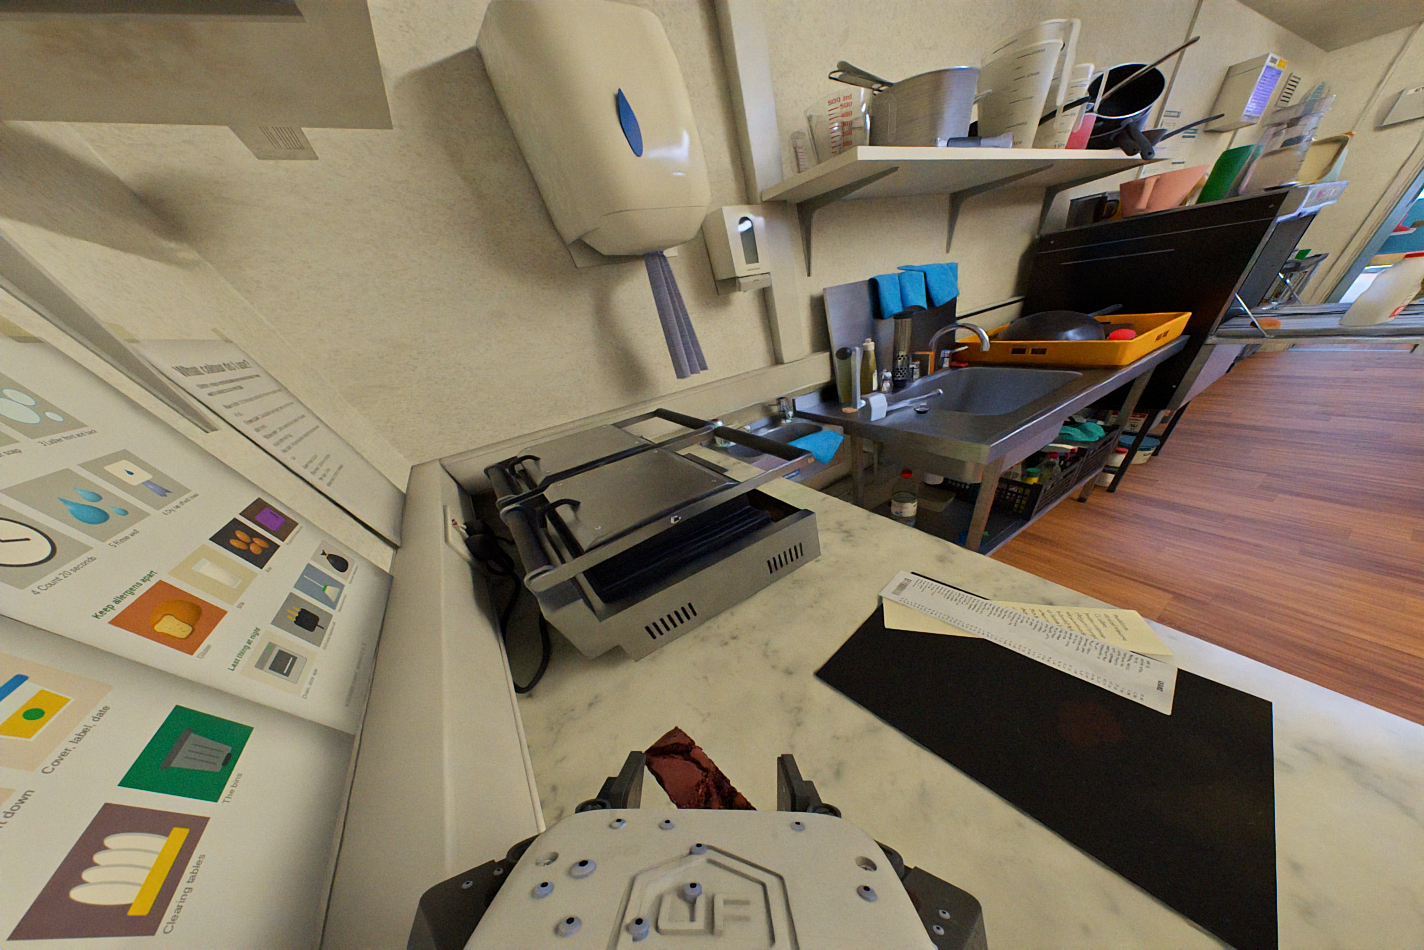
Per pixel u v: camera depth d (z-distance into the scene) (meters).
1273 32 1.840
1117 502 1.715
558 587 0.398
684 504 0.438
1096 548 1.488
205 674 0.182
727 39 0.698
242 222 0.520
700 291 0.904
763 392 1.087
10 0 0.197
